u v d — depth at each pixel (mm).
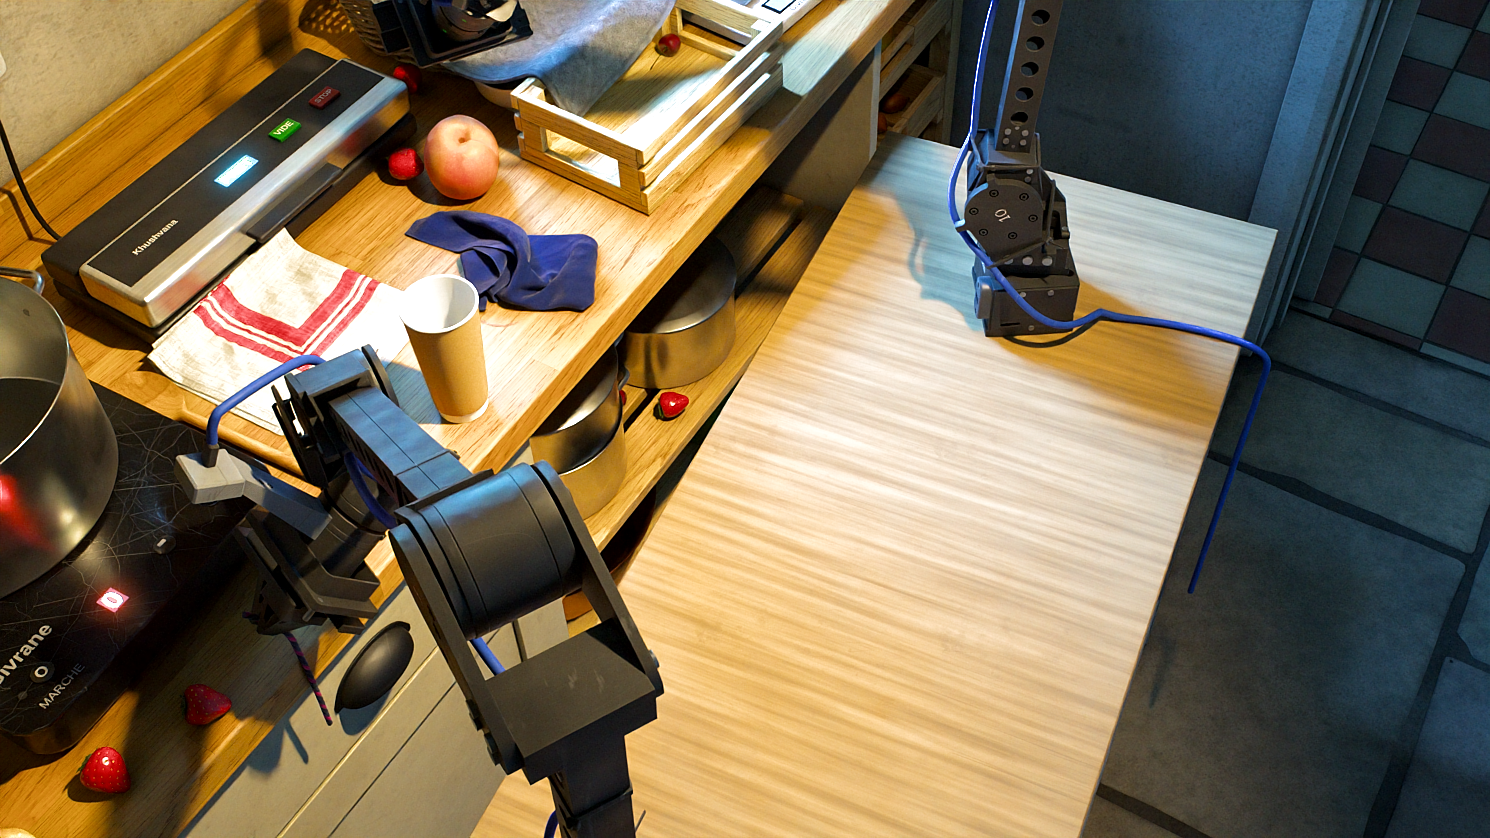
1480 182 2849
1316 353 2596
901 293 1615
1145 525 1412
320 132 1561
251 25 1735
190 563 1234
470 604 717
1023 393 1520
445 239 1555
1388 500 2397
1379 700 2175
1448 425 2488
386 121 1606
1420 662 2211
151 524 1261
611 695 714
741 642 1349
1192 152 2392
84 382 1248
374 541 1163
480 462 1374
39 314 1273
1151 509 1424
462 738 1633
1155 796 2095
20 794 1178
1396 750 2127
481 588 717
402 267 1534
